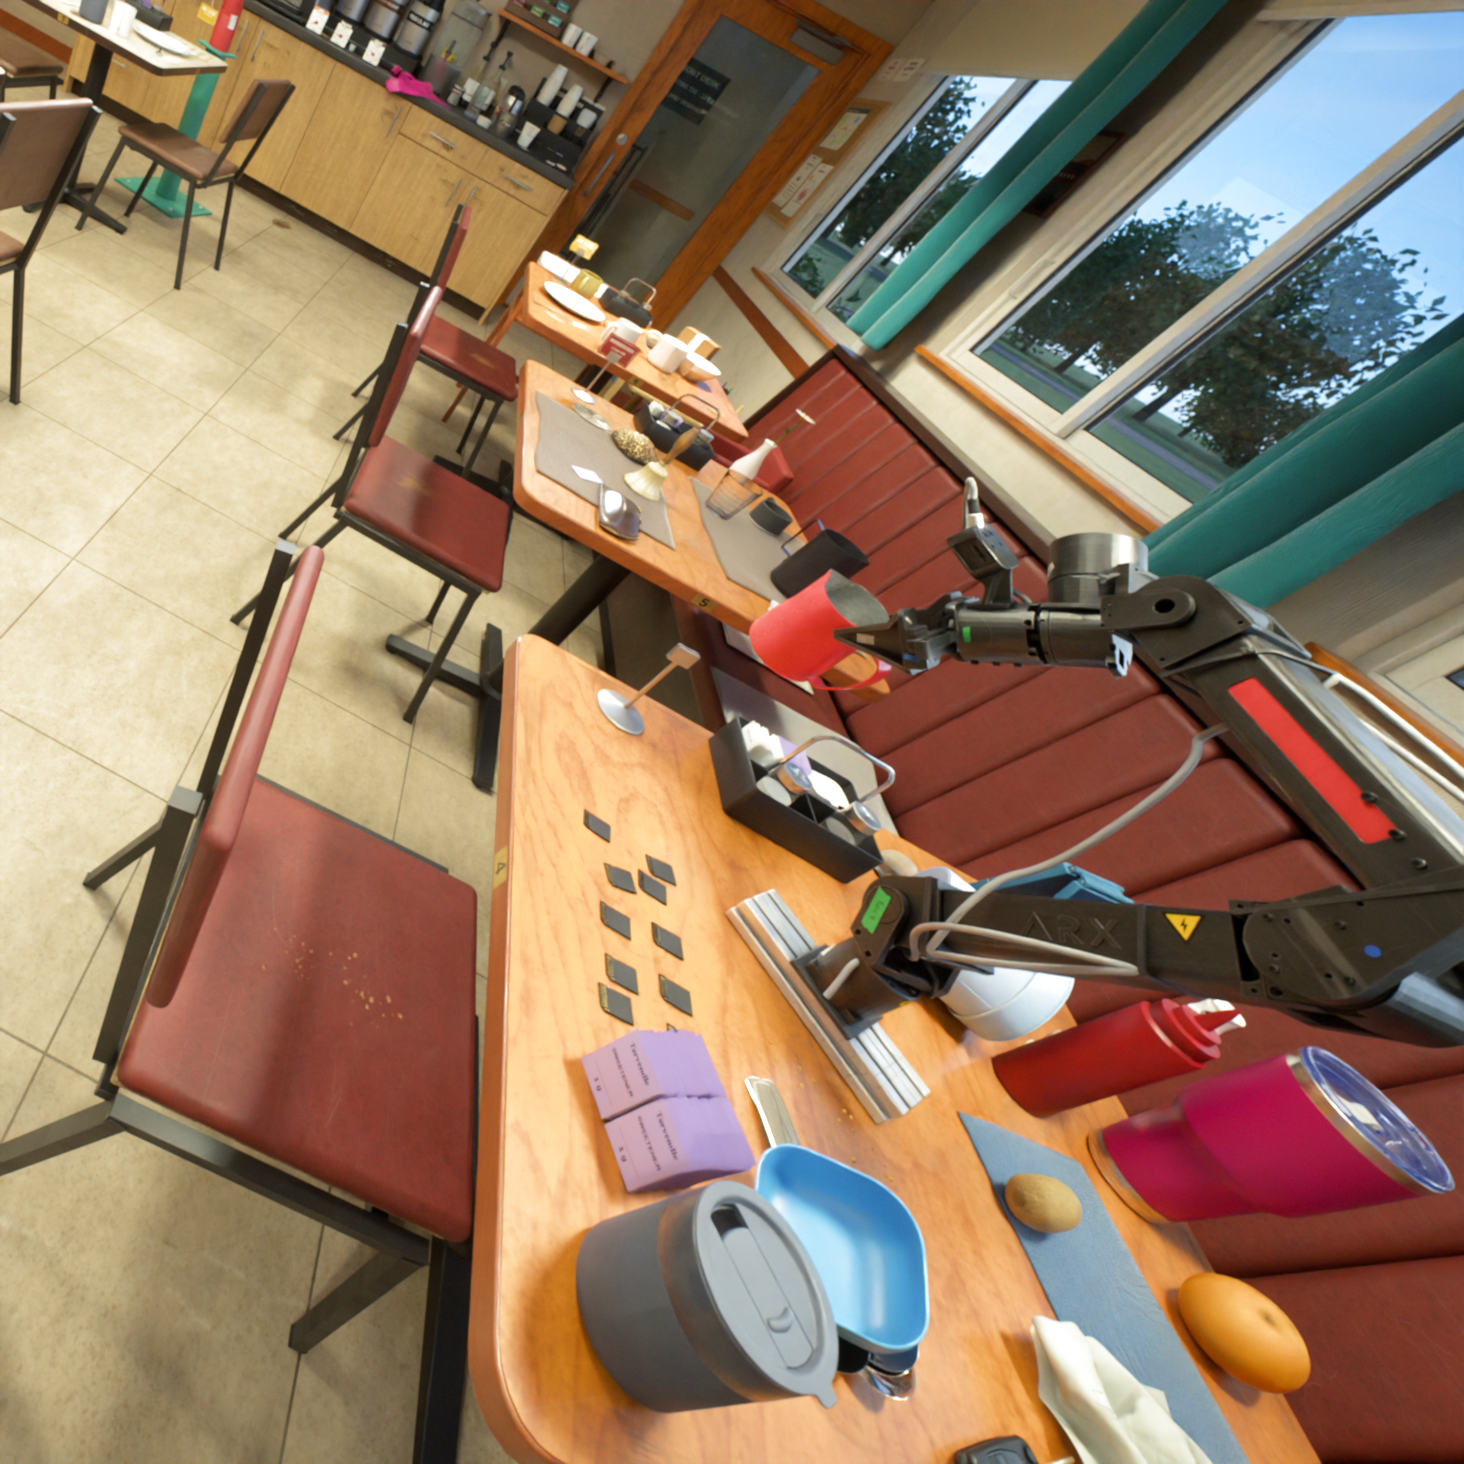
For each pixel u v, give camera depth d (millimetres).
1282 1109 682
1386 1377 843
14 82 4438
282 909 945
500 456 3418
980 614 742
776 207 4451
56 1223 1002
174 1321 981
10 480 1995
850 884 953
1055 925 607
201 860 553
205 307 3280
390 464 1916
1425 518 1272
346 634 2100
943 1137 729
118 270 3191
